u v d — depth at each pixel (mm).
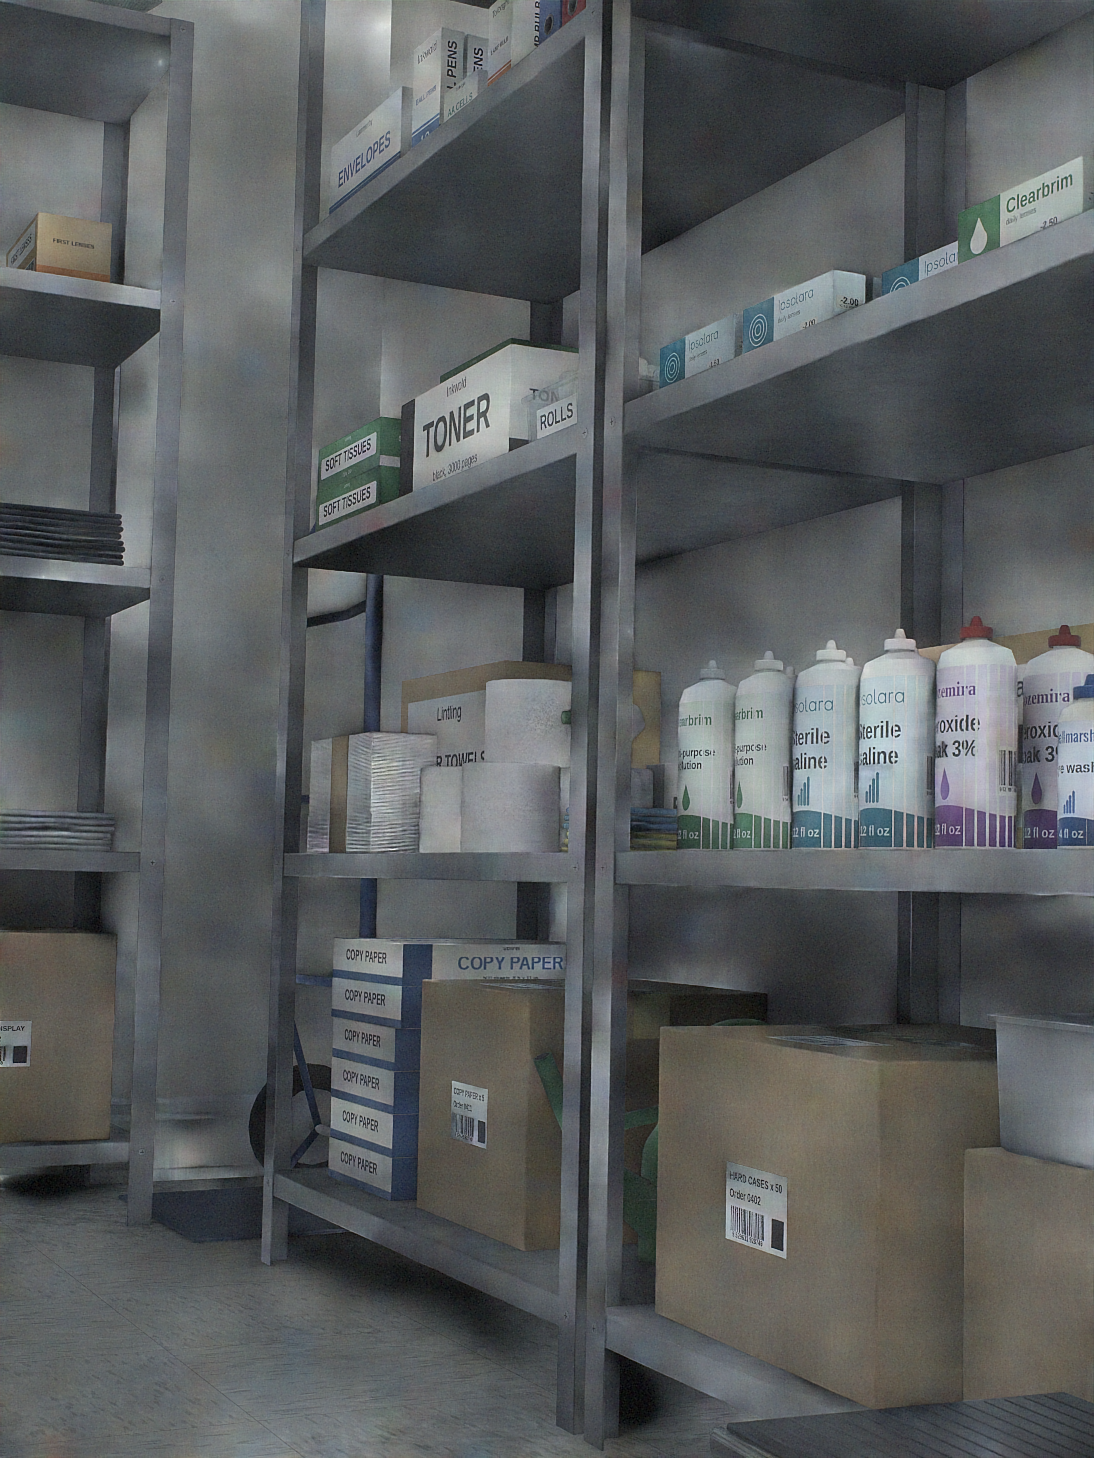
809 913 2323
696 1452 1816
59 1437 1819
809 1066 1617
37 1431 1837
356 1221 2378
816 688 1653
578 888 1912
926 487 2081
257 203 3544
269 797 3493
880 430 1844
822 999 2291
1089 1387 1370
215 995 3430
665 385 1873
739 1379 1622
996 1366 1452
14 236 3348
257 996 3463
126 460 3412
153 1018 2943
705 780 1811
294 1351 2167
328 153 3610
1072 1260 1391
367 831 2478
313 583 3551
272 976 2685
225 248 3513
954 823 1479
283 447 3540
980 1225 1475
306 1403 1955
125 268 3430
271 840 3490
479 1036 2257
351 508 2582
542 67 2085
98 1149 2899
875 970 2204
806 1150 1615
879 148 2279
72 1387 1996
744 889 2451
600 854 1876
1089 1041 1390
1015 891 1352
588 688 1915
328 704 3551
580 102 2172
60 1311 2337
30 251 3005
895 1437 1076
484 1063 2241
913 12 1930
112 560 3019
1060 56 2008
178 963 3404
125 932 3366
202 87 3510
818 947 2304
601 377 1940
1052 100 2015
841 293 1636
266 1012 3468
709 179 2400
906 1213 1531
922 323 1492
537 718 2284
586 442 1946
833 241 2352
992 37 1983
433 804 2317
